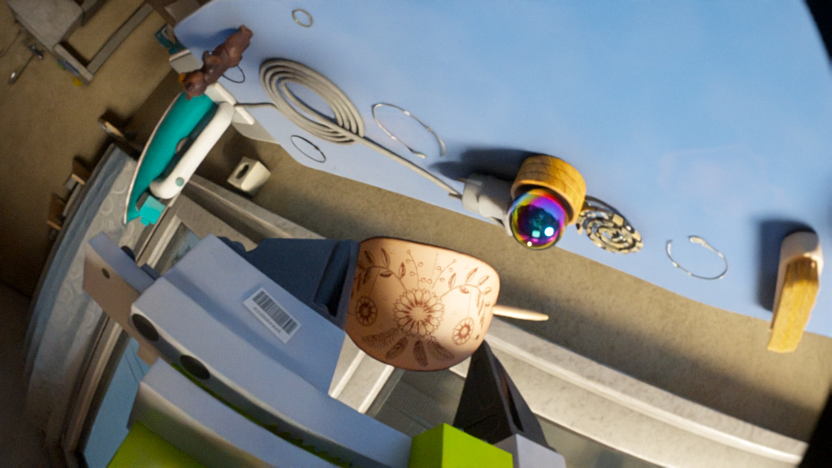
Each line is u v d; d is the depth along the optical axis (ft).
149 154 1.676
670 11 0.237
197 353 0.177
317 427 0.190
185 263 0.222
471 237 1.462
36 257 5.563
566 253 1.205
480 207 0.963
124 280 0.210
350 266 0.395
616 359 0.905
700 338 0.709
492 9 0.482
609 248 0.816
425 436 0.214
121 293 0.218
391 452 0.205
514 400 0.388
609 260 0.927
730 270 0.471
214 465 0.181
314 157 1.776
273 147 2.574
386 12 0.634
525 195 0.748
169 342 0.176
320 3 0.702
